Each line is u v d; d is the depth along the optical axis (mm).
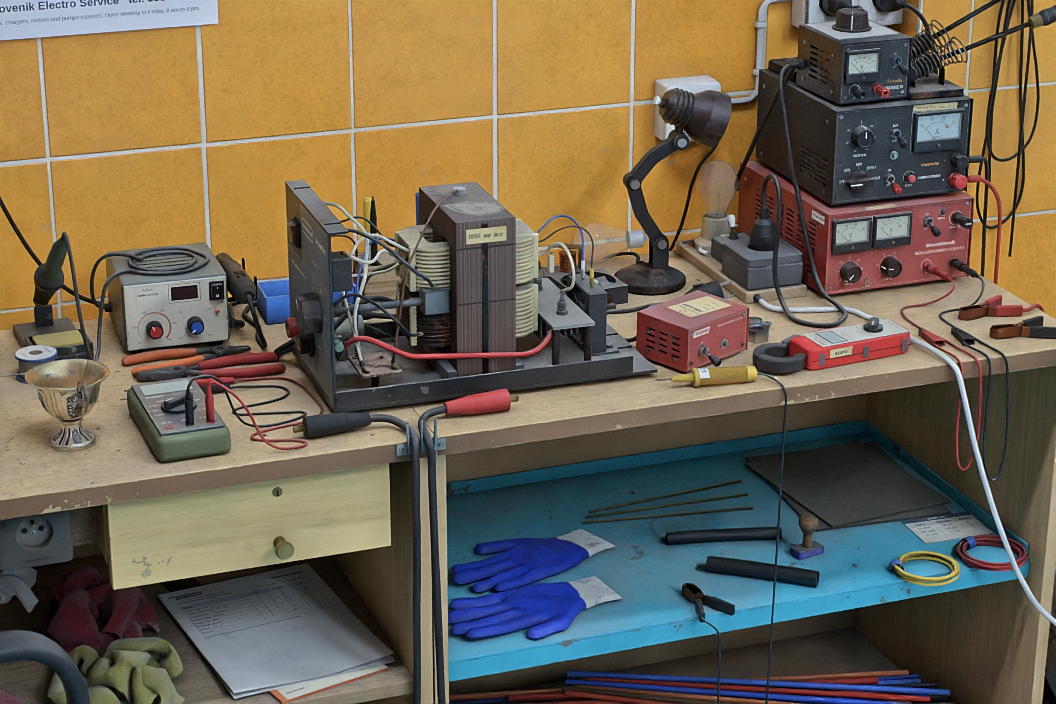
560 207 3227
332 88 3045
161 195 3011
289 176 3066
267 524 2604
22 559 2534
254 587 2986
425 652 2739
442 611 2727
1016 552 3072
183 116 2985
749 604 2936
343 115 3063
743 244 3080
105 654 2718
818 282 3036
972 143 3317
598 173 3230
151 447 2564
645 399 2724
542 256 3244
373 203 2978
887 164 3031
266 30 2985
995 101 3306
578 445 3304
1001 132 3328
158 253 2918
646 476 3314
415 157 3122
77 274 3008
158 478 2509
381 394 2672
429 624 2727
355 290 2980
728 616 2922
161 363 2796
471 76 3110
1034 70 3312
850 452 3378
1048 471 2998
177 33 2944
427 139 3119
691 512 3190
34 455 2563
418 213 3033
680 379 2750
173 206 3022
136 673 2686
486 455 3256
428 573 2702
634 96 3209
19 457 2558
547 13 3118
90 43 2908
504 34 3106
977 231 3374
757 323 2925
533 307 2782
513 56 3121
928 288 3102
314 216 2638
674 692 3291
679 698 3259
